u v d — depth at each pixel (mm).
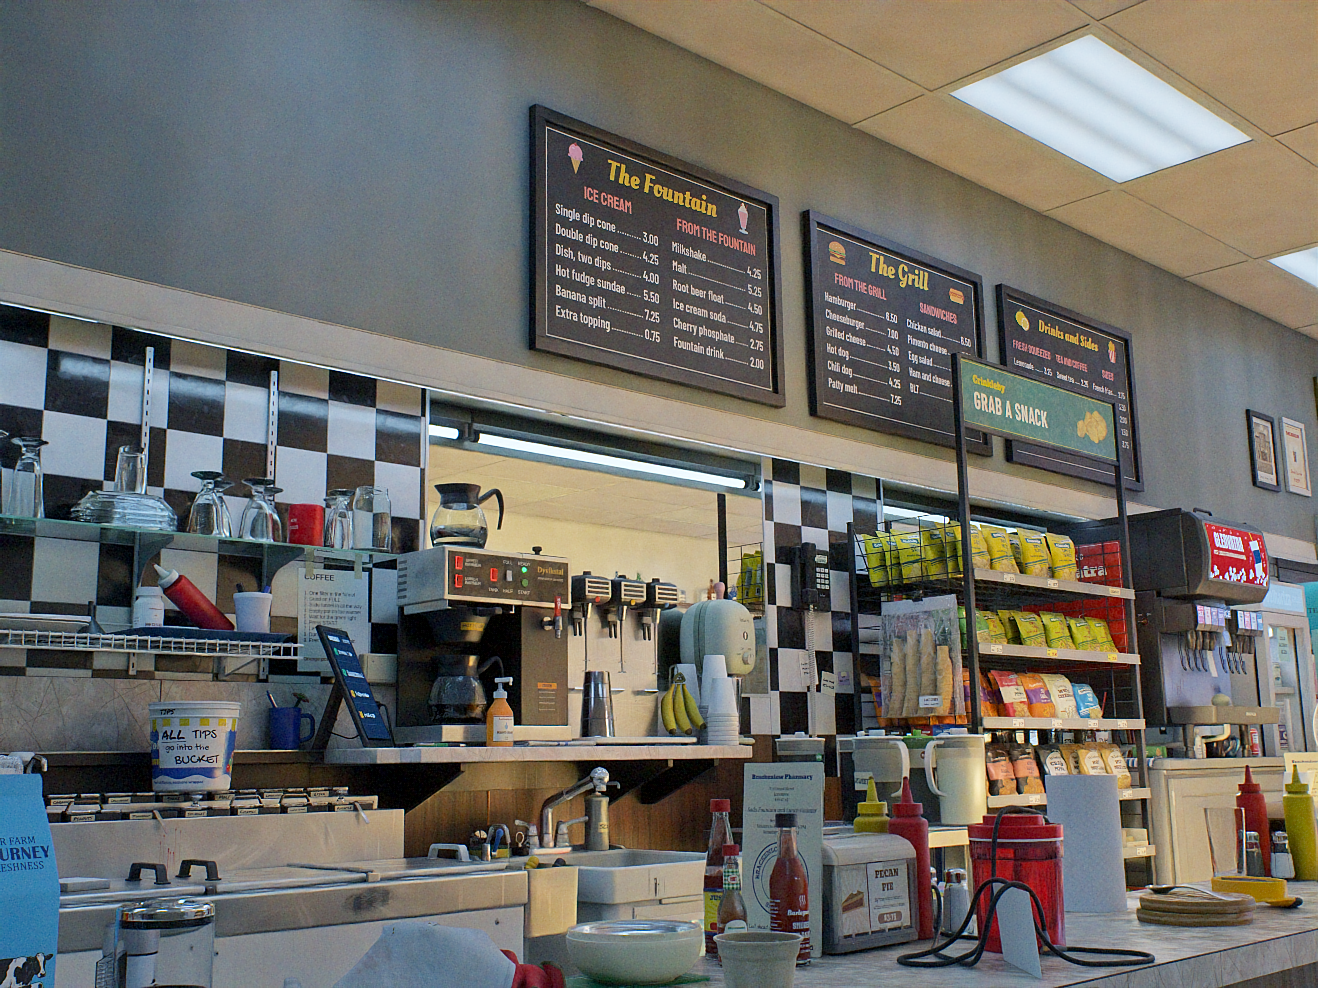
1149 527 5540
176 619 3259
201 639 3032
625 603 3876
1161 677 5431
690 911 3304
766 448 4353
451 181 3661
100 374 3221
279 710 3324
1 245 2838
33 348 3125
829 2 4124
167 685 3216
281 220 3294
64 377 3163
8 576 3016
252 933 2577
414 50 3641
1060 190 5526
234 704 3058
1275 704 6311
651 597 3942
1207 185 5503
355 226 3434
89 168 2990
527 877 3004
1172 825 5118
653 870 3230
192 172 3154
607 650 3927
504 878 2960
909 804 2119
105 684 3119
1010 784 4635
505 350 3701
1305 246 6174
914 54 4438
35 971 1246
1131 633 5194
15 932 1235
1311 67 4564
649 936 1665
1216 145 5143
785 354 4493
